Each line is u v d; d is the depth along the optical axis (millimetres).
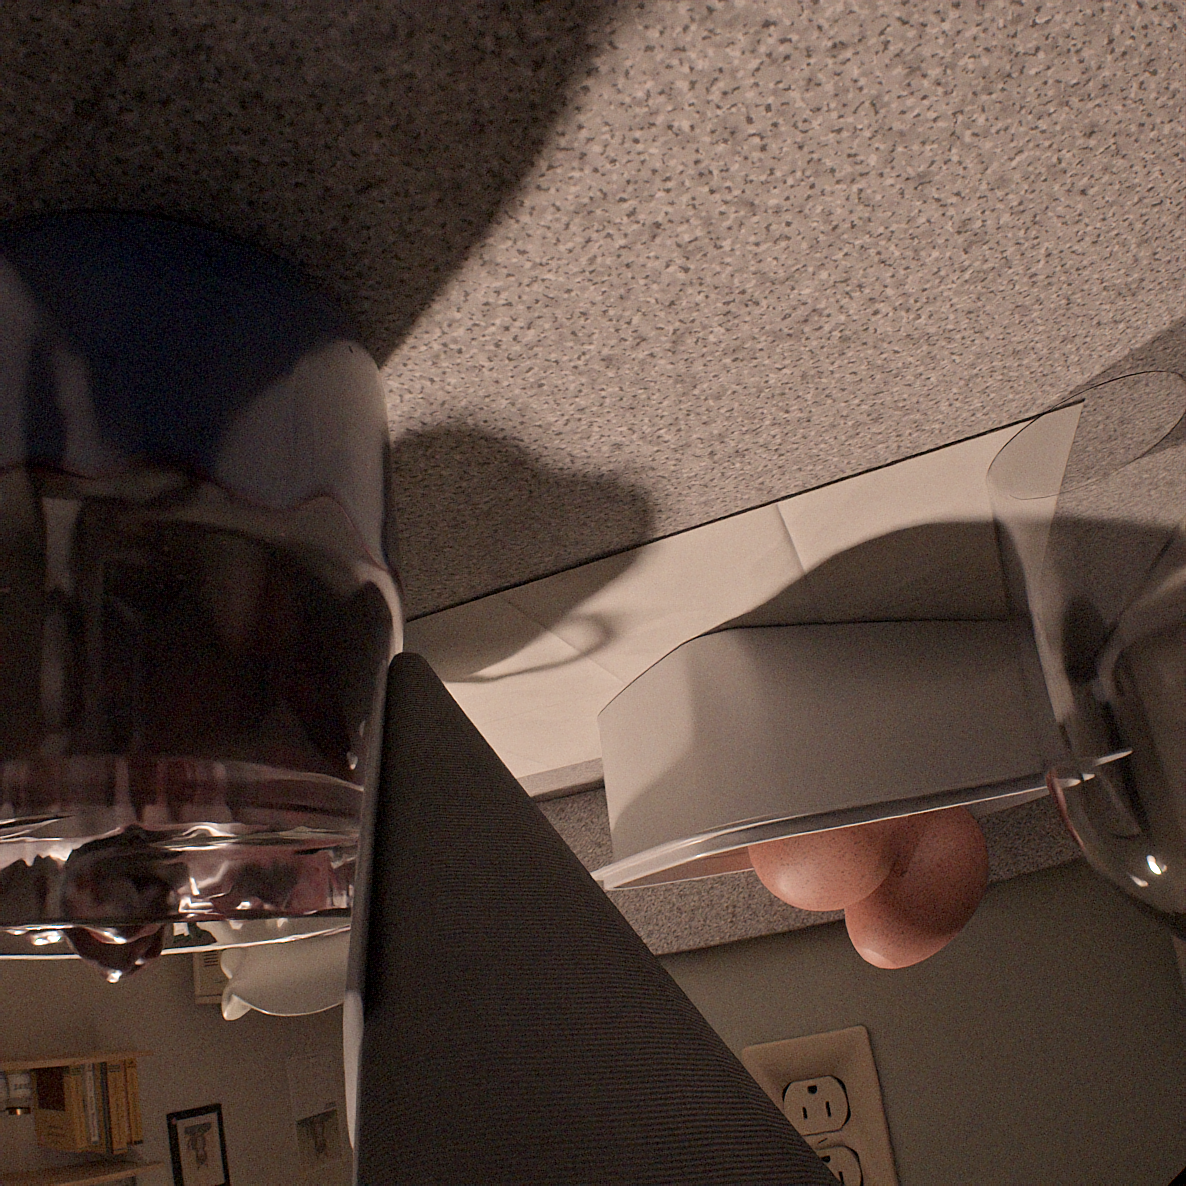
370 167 99
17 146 84
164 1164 2254
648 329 136
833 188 112
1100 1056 366
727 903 445
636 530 200
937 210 118
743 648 267
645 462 173
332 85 87
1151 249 130
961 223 121
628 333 136
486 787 68
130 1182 1914
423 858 60
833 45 91
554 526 192
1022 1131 367
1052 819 400
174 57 80
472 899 56
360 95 89
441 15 82
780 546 220
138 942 86
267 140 92
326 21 80
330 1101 3100
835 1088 403
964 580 268
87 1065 1981
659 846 256
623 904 465
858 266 128
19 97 79
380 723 76
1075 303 142
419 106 92
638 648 275
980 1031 394
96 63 78
